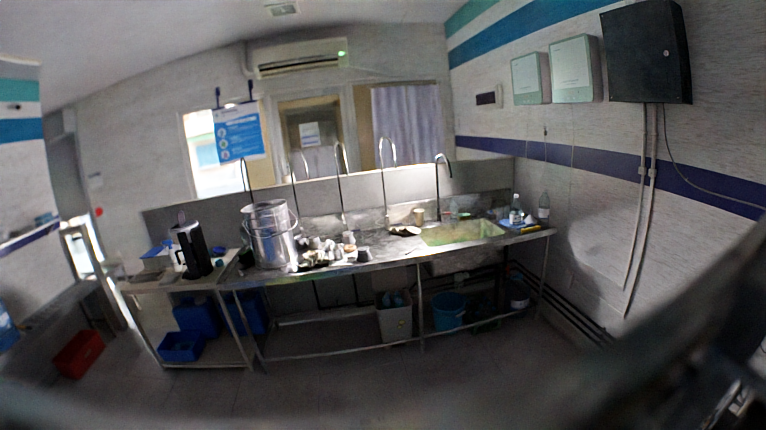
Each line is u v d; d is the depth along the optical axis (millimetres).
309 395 1598
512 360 1693
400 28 2993
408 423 146
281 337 2185
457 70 3014
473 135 2969
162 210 1908
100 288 1948
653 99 817
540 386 154
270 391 1622
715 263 205
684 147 799
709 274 193
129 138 2741
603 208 1391
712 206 687
